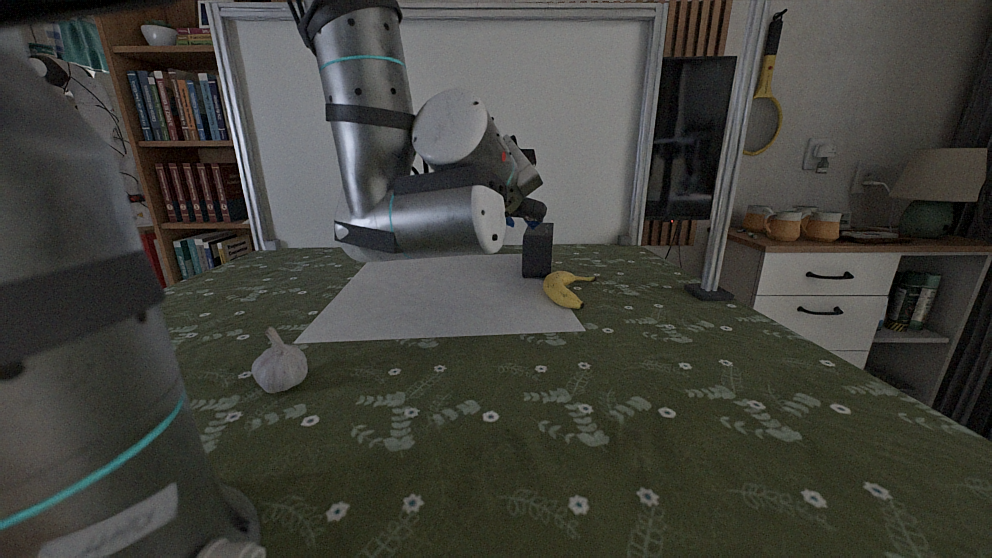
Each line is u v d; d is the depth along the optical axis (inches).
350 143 16.44
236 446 12.86
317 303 25.44
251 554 7.89
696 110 49.65
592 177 39.84
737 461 12.07
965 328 53.24
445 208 15.90
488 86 36.94
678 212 53.73
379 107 16.19
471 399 15.25
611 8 34.31
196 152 58.57
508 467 11.90
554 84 37.04
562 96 37.38
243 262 35.63
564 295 23.91
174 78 47.61
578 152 39.03
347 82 15.79
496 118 37.84
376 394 15.62
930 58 53.42
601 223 41.36
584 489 11.10
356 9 15.27
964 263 51.17
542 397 15.34
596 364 17.73
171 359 7.80
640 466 11.90
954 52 53.14
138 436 6.71
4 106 5.24
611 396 15.37
